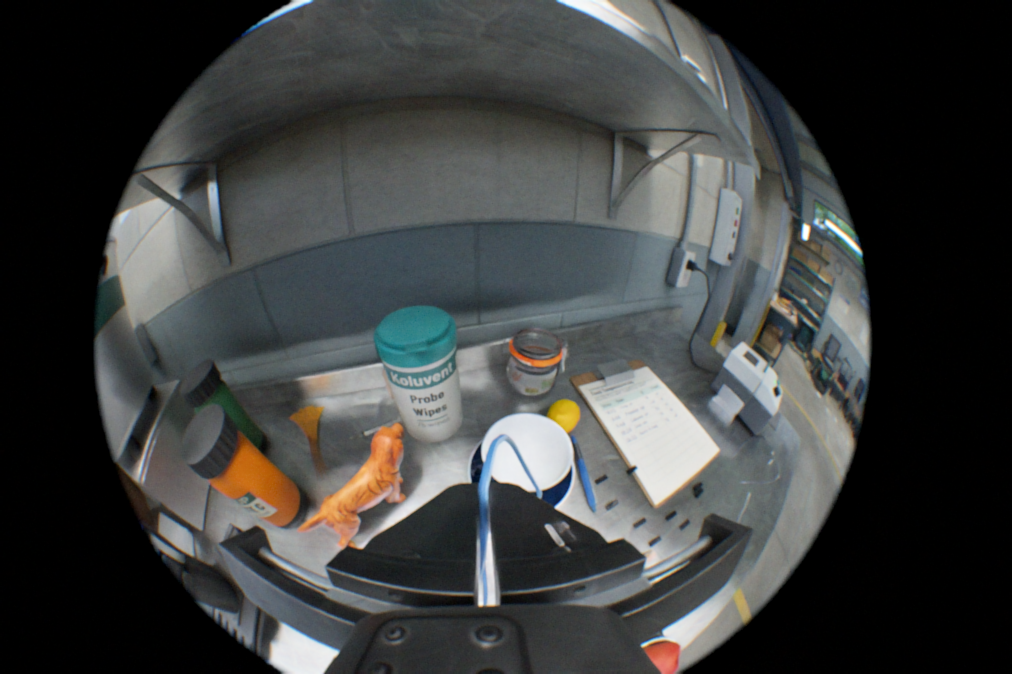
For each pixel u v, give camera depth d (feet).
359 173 0.863
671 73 0.206
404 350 0.840
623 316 1.986
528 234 1.312
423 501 0.916
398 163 0.899
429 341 0.868
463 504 0.276
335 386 1.406
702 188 1.414
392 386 0.999
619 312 1.937
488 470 0.357
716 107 0.211
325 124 0.642
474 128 0.888
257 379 1.215
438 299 1.379
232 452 0.446
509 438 0.503
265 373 1.221
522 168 1.076
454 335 0.959
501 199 1.153
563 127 0.964
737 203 1.358
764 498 0.469
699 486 0.769
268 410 1.244
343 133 0.710
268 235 0.833
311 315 1.163
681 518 0.674
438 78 0.544
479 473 0.907
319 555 0.587
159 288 0.492
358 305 1.238
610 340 1.985
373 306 1.272
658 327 2.189
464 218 1.161
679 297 2.177
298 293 1.068
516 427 1.078
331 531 0.709
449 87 0.640
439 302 1.391
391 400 1.437
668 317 2.193
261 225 0.786
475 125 0.879
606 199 1.299
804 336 5.174
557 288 1.590
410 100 0.712
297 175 0.739
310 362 1.313
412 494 0.942
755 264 5.278
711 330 2.569
